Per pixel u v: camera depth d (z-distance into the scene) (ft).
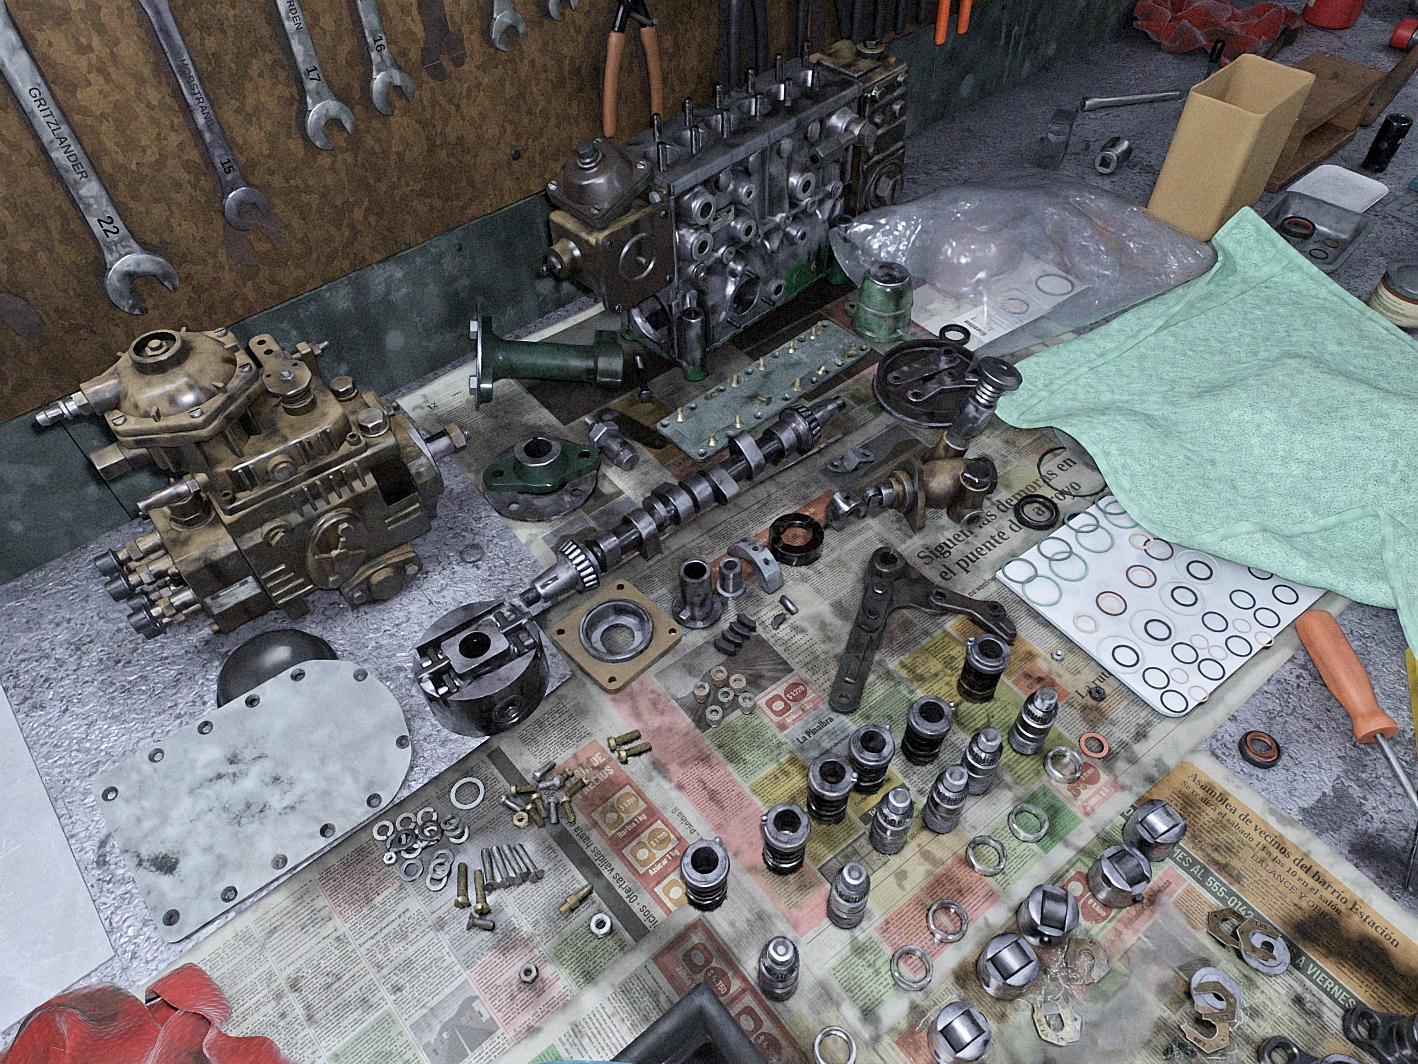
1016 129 4.192
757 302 3.195
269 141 2.384
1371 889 2.015
